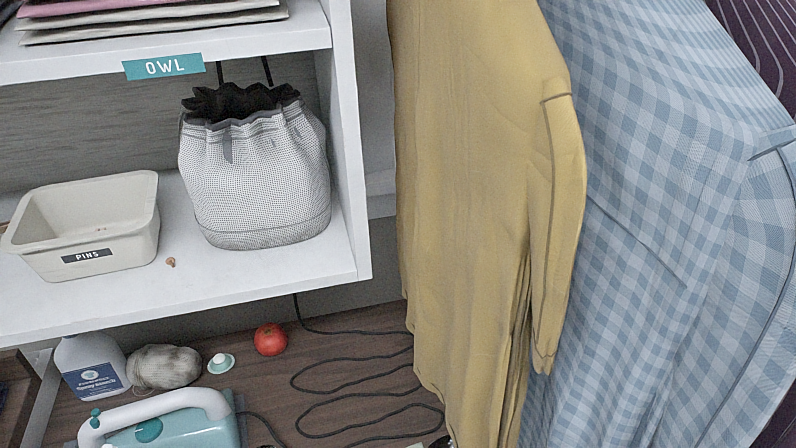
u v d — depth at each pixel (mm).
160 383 943
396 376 987
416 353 660
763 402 281
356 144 528
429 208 499
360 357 1023
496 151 323
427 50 406
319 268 637
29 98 712
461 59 336
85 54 423
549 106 268
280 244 665
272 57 754
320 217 667
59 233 689
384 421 917
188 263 651
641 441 415
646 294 364
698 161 289
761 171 261
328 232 690
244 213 630
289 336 1068
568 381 487
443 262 508
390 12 584
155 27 446
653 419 393
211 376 999
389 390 964
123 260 630
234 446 835
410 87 499
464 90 343
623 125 337
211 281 625
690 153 292
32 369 913
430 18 382
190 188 620
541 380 566
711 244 299
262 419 893
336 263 643
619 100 335
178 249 672
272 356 1031
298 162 606
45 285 628
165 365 941
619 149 347
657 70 301
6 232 597
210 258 657
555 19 383
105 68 433
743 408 295
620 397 415
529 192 304
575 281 444
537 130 281
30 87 704
